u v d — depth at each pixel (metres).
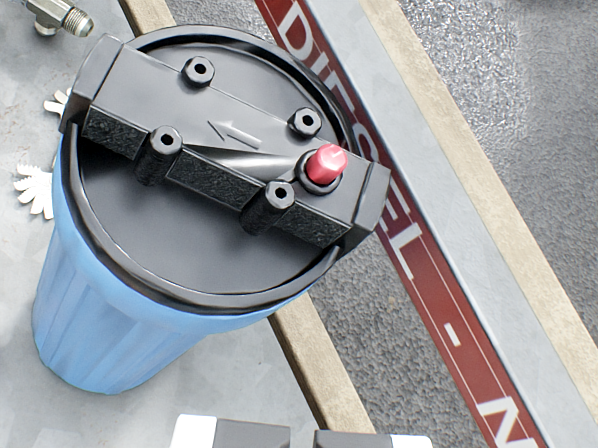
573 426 0.323
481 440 1.402
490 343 0.330
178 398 0.544
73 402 0.524
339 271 1.459
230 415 0.549
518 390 0.324
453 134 0.490
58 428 0.515
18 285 0.545
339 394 0.708
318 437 0.106
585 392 0.442
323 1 0.376
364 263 1.479
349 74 0.363
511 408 0.329
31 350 0.530
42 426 0.513
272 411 0.559
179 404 0.543
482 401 0.345
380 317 1.444
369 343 1.418
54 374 0.528
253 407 0.556
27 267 0.552
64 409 0.521
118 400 0.533
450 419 1.402
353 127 0.370
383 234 0.373
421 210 0.345
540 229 1.622
